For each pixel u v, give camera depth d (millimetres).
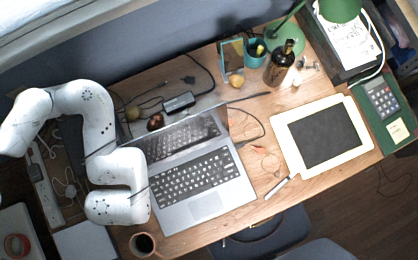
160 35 1187
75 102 851
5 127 766
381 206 1942
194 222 1190
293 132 1240
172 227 1187
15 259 1187
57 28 841
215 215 1195
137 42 1165
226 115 1106
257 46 1293
